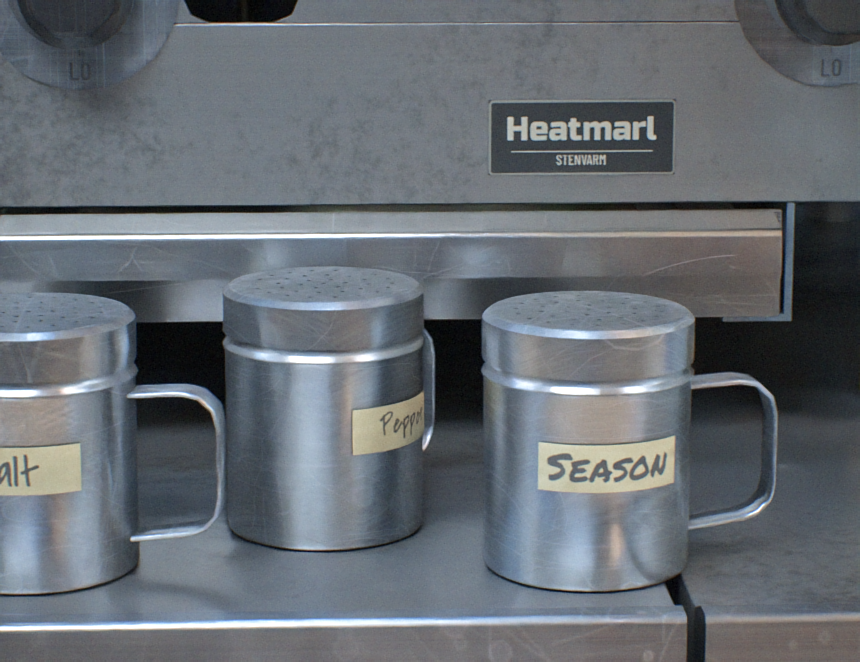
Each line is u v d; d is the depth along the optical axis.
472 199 1.026
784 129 1.025
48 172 1.017
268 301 0.885
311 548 0.896
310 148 1.019
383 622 0.810
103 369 0.846
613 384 0.838
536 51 1.015
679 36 1.016
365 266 1.002
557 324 0.844
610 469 0.842
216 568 0.879
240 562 0.886
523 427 0.848
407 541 0.910
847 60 1.020
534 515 0.851
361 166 1.021
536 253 1.004
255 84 1.013
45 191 1.018
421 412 0.914
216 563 0.885
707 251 1.007
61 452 0.841
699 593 0.852
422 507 0.930
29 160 1.015
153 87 1.012
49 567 0.847
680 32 1.016
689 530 0.884
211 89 1.013
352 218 1.015
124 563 0.868
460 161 1.023
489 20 1.012
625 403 0.839
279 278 0.922
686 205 1.236
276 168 1.020
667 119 1.022
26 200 1.019
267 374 0.889
